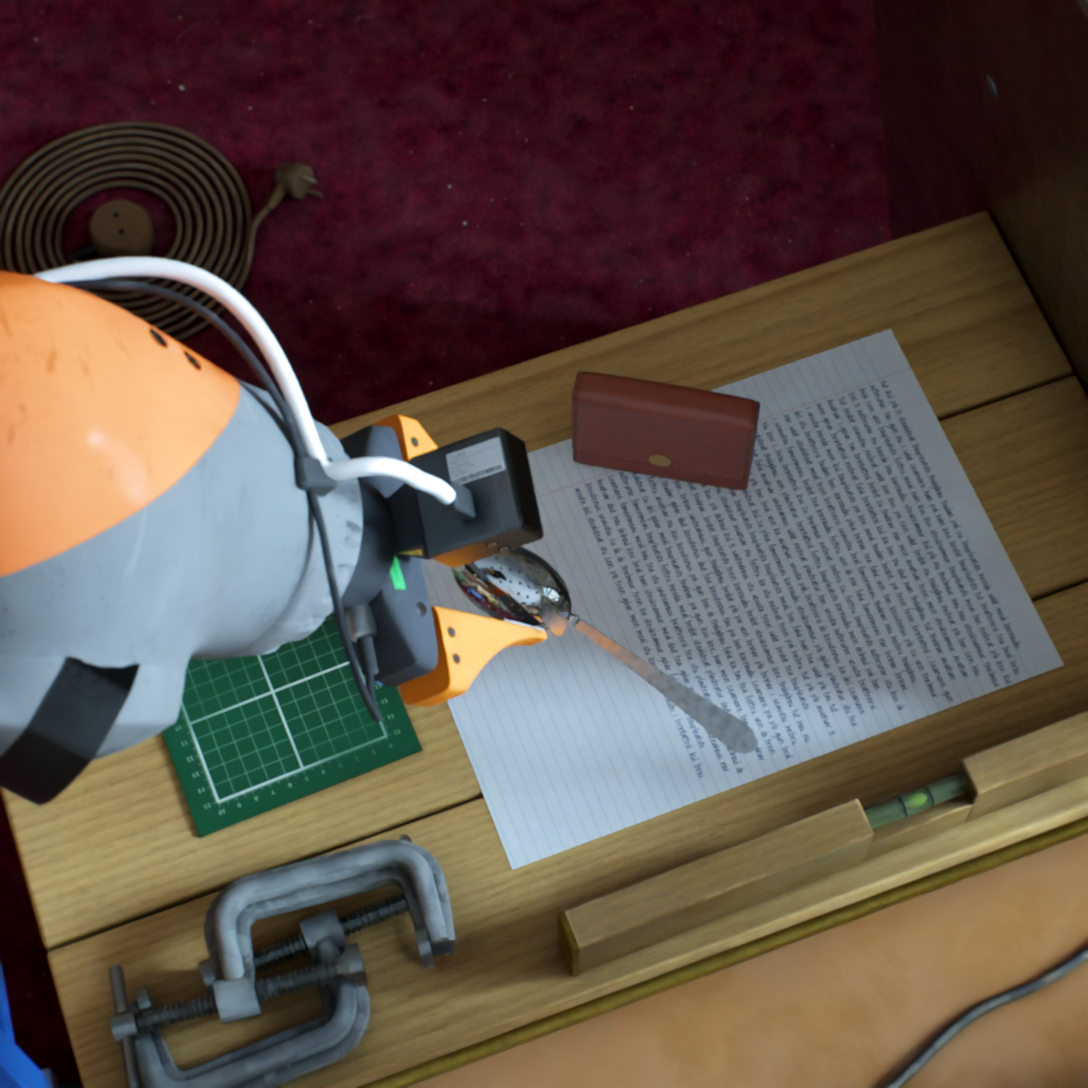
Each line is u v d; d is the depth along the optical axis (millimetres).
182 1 2181
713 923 1223
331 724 1272
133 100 2132
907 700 1276
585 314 2027
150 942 1223
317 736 1269
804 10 2168
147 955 1220
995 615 1298
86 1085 1191
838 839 1190
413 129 2114
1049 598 1303
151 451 731
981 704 1275
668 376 1367
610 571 1312
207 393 770
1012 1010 1051
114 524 721
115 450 720
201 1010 1162
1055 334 1379
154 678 749
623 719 1274
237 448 774
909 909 1072
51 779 742
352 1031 1184
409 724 1272
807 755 1263
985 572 1309
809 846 1189
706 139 2106
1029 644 1290
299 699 1279
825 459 1342
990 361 1369
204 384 772
